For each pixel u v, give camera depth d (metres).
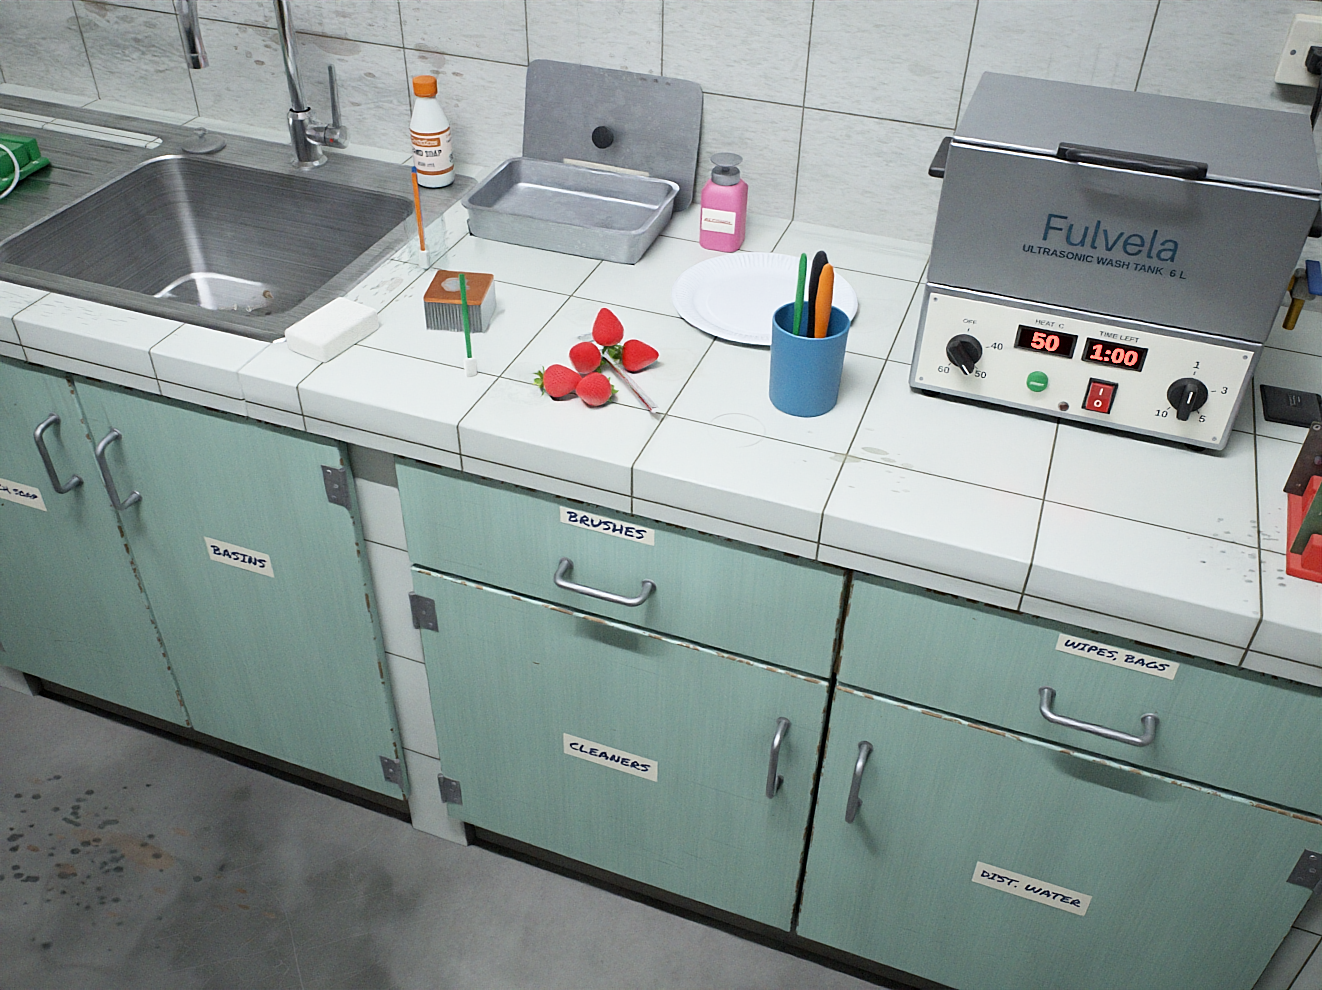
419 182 1.721
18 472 1.624
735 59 1.559
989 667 1.208
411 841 1.836
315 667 1.645
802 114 1.571
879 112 1.533
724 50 1.557
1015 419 1.286
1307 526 1.083
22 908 1.736
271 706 1.747
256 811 1.875
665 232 1.625
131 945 1.693
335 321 1.371
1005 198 1.148
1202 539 1.133
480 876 1.790
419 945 1.700
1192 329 1.161
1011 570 1.117
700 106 1.606
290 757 1.815
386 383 1.322
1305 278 1.207
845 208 1.627
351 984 1.652
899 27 1.463
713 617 1.307
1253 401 1.321
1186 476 1.211
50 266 1.648
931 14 1.441
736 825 1.515
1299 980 1.347
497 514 1.334
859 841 1.446
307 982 1.653
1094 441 1.256
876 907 1.511
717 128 1.624
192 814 1.869
